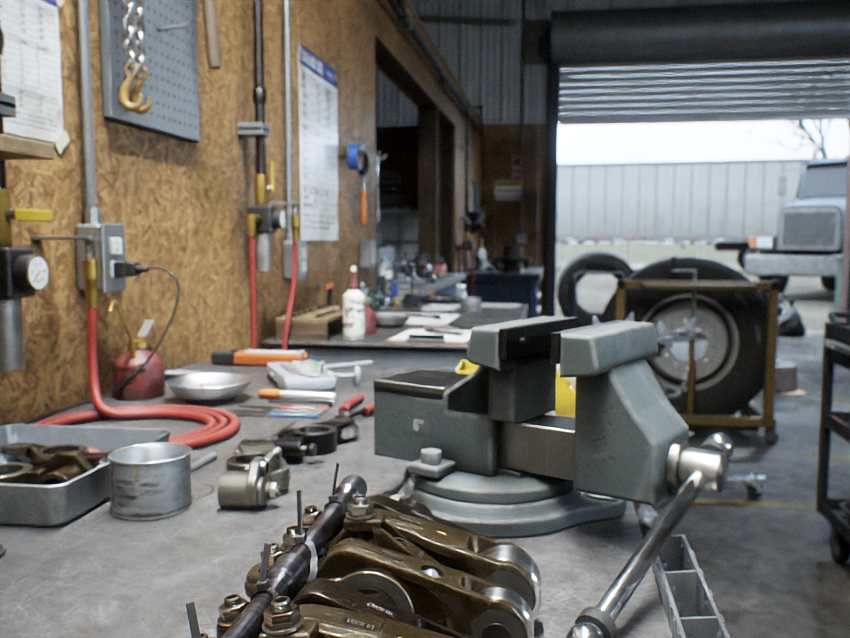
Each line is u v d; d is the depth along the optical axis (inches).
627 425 29.30
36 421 51.08
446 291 198.43
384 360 90.82
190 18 71.71
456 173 271.06
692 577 25.52
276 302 97.27
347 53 128.08
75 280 56.48
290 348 92.32
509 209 360.54
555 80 349.33
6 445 40.05
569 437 31.36
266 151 93.07
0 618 24.71
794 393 254.88
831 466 173.27
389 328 104.83
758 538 131.20
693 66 342.05
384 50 160.30
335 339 93.13
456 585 21.42
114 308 61.52
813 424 212.65
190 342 74.43
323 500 35.73
